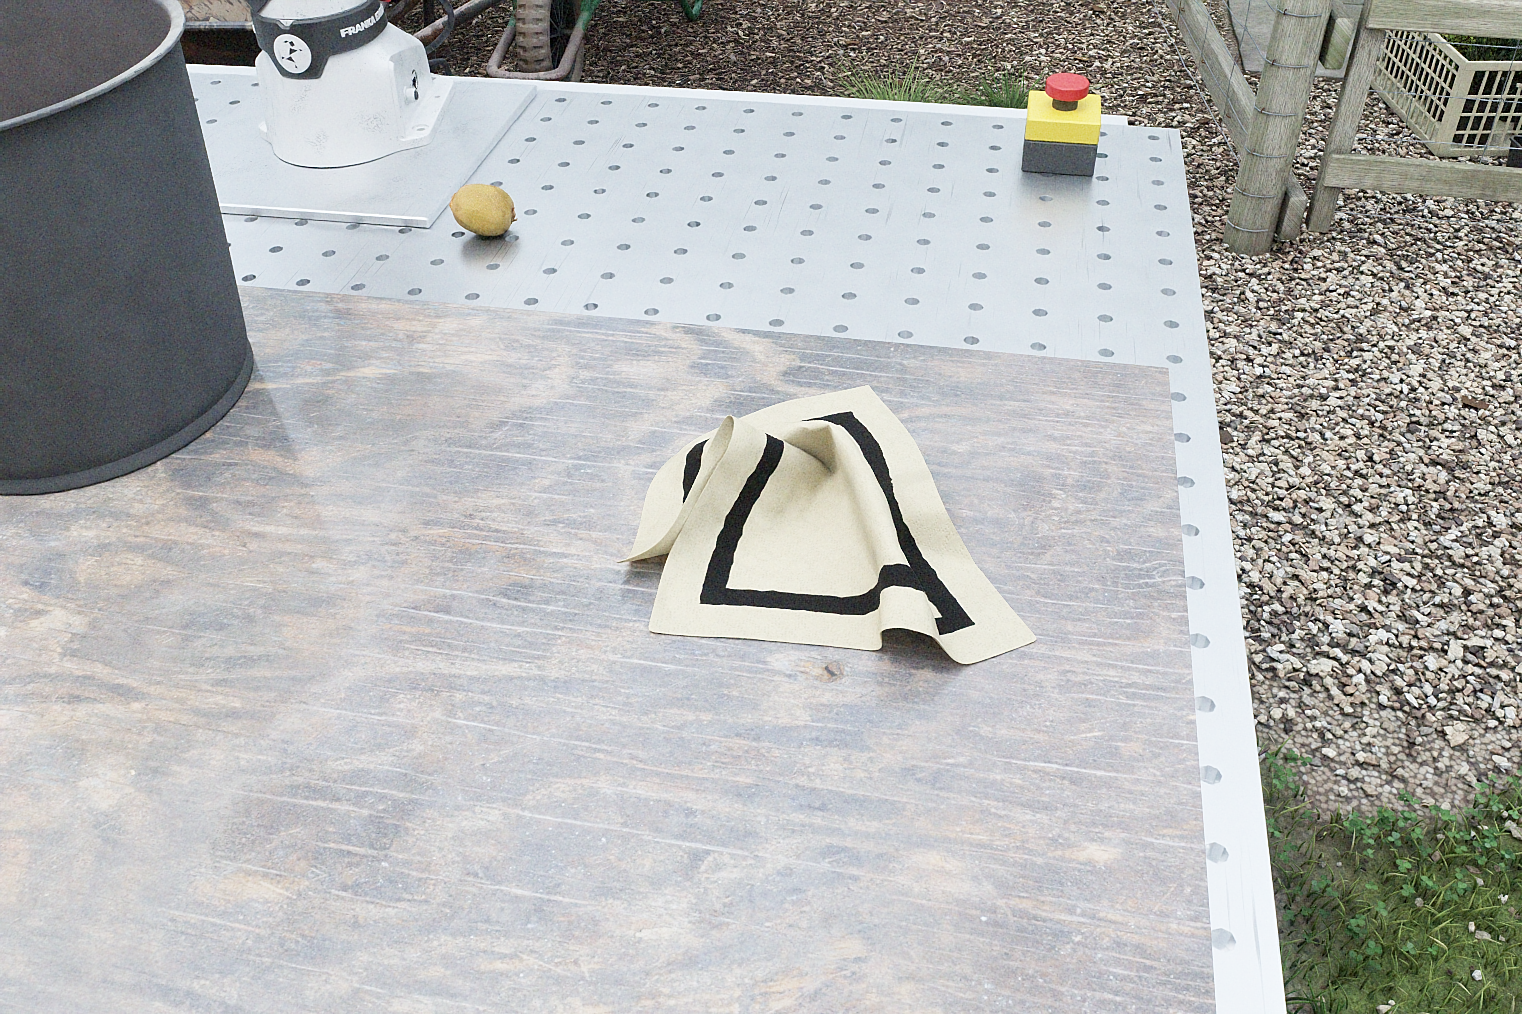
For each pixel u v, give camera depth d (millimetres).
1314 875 1591
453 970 604
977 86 3269
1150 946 605
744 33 3783
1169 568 801
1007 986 591
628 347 1004
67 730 720
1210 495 858
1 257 760
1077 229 1138
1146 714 713
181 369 888
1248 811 665
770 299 1059
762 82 3502
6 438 844
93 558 830
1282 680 1843
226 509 865
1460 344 2477
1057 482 868
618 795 679
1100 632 761
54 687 745
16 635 778
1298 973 1464
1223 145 3174
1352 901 1561
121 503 873
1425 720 1762
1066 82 1191
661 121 1330
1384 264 2702
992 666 743
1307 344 2479
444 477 886
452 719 721
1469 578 1993
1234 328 2530
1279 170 2612
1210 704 727
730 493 812
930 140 1282
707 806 673
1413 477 2166
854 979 596
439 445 914
